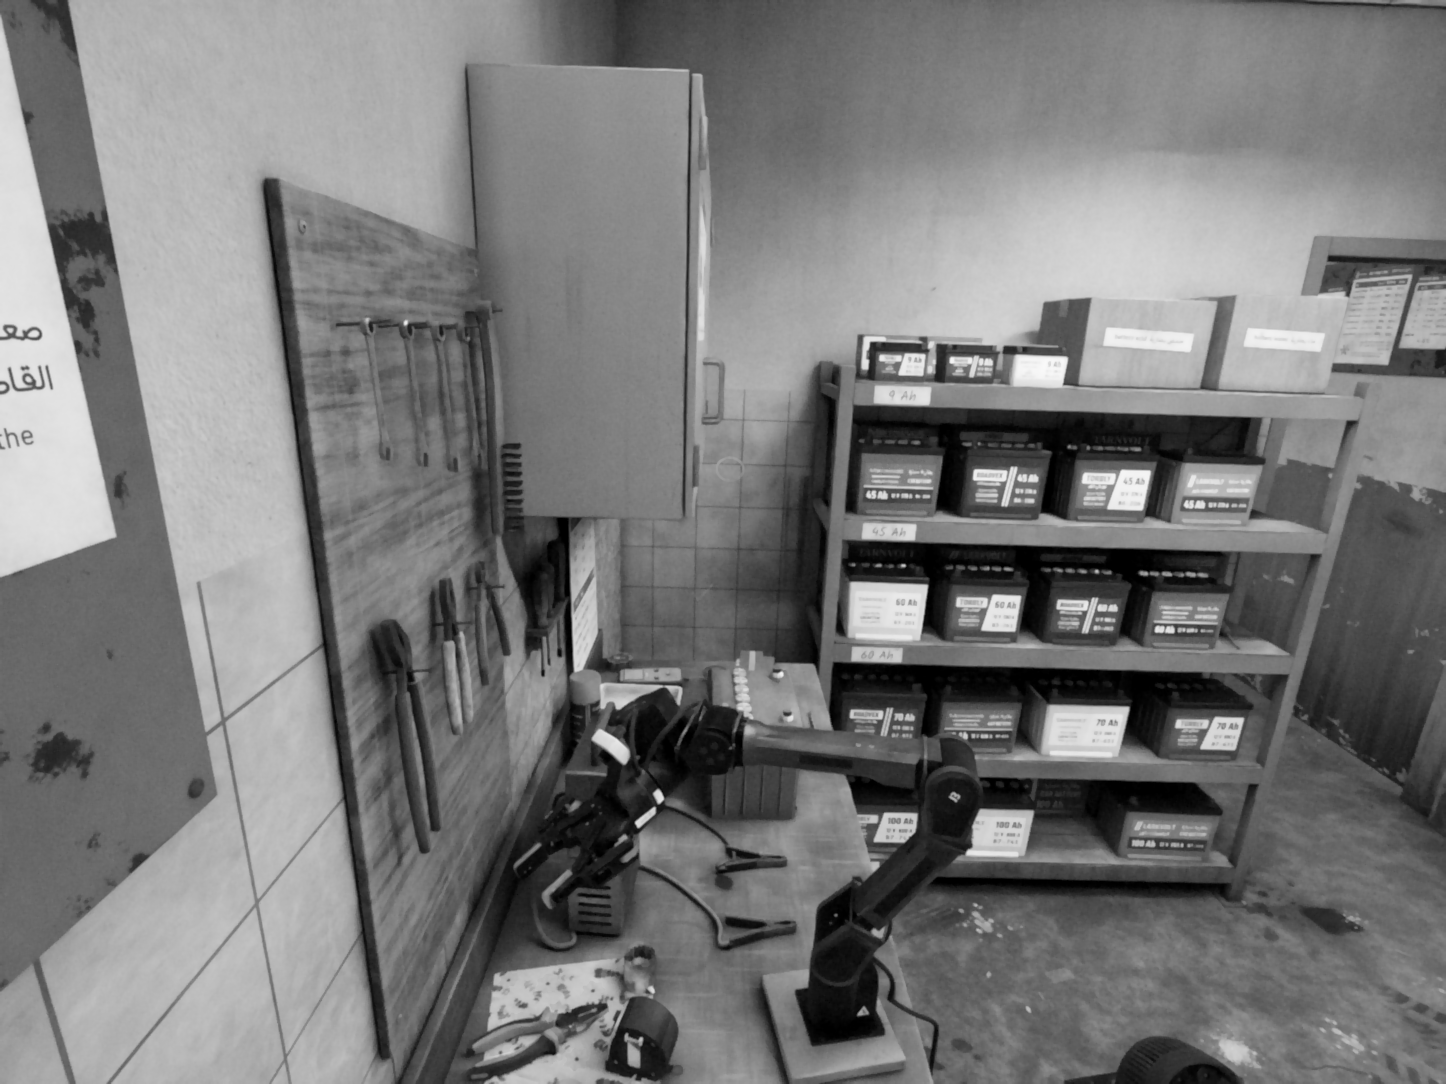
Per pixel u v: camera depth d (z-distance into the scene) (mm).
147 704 408
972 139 2153
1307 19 2065
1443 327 2919
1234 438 2400
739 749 851
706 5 2058
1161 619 2129
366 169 652
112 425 379
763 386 2354
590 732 1108
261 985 531
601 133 907
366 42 645
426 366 765
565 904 1143
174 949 443
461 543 886
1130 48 2086
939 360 1982
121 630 388
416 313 736
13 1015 340
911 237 2228
